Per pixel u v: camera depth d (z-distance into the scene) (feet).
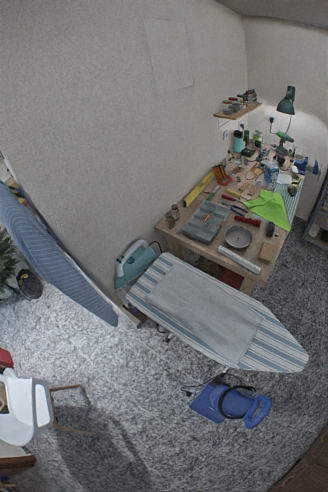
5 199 1.321
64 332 5.527
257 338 2.373
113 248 3.294
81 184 2.294
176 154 3.536
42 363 4.816
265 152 4.992
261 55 3.438
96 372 4.660
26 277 6.033
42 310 6.100
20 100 1.177
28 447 2.475
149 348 5.034
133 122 2.448
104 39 1.357
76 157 2.060
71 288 1.820
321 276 5.420
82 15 0.908
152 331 5.347
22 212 1.373
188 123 3.375
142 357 4.884
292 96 3.867
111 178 2.638
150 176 3.260
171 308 2.769
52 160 1.831
